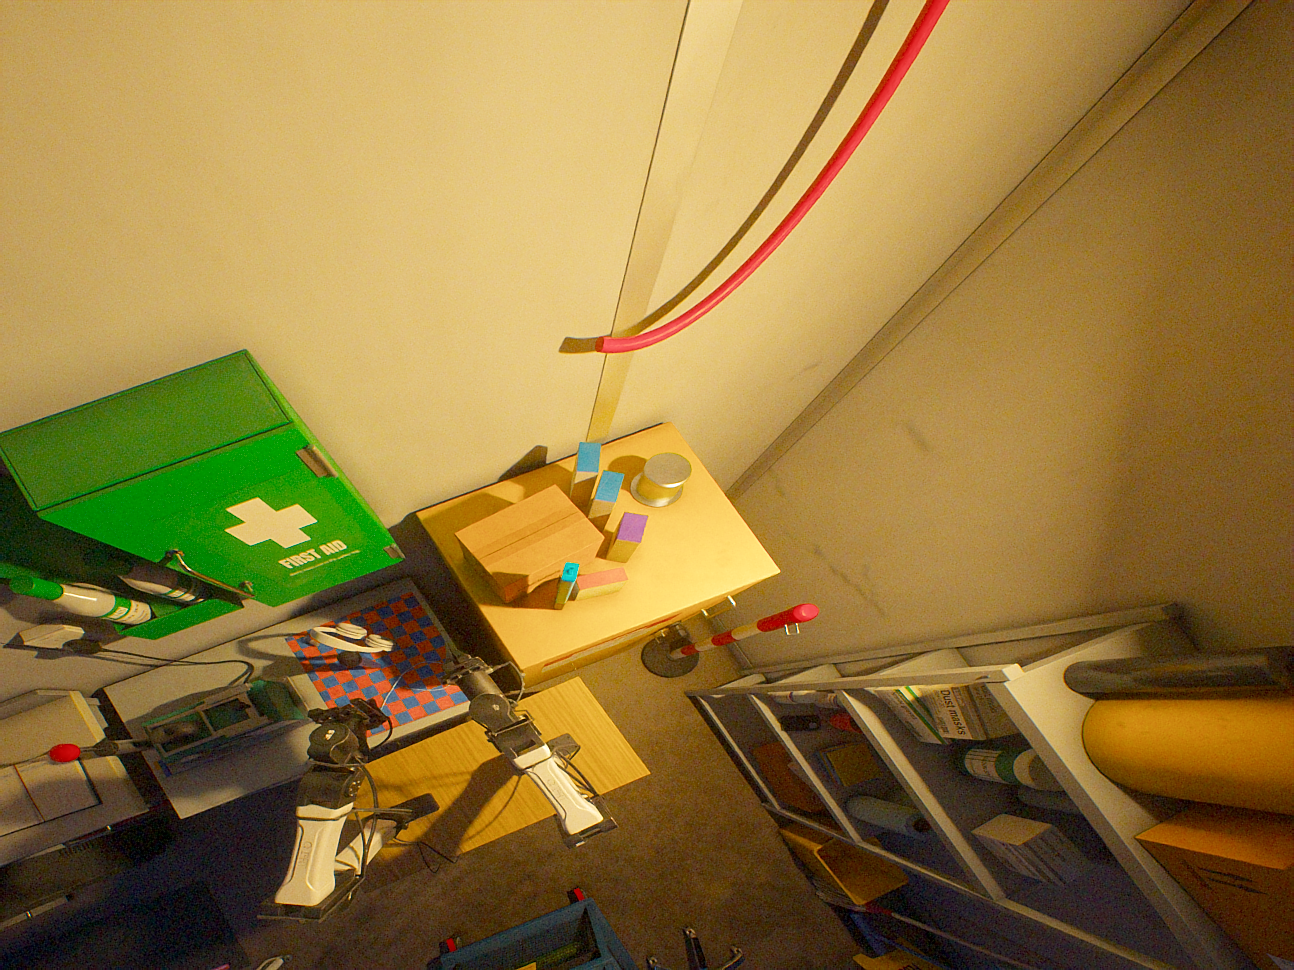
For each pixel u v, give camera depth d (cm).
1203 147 42.8
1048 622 76.6
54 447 36.4
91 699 97.1
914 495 84.9
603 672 184.8
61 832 89.2
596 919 149.9
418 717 95.3
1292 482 49.0
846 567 108.8
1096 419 59.0
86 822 89.4
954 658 94.8
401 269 35.7
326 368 41.8
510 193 33.3
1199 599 60.3
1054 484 66.4
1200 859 55.2
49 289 28.9
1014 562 76.9
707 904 177.2
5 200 24.5
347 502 49.5
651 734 182.7
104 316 31.4
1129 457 58.4
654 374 61.2
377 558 66.1
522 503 61.5
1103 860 91.4
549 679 170.5
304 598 91.0
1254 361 46.9
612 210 37.3
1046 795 85.7
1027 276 57.0
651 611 70.5
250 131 25.4
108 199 25.9
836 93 34.9
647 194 36.9
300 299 35.1
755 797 180.8
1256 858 50.8
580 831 57.9
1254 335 46.0
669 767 181.6
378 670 96.1
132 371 35.7
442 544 71.3
